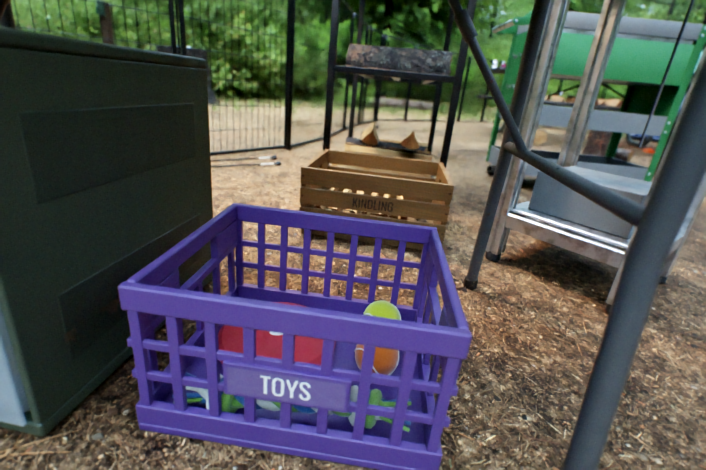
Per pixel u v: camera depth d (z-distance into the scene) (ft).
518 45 6.063
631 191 2.618
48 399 1.375
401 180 3.119
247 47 20.591
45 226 1.268
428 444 1.341
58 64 1.234
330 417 1.563
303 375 1.279
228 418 1.406
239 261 2.248
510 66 6.309
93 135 1.407
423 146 6.081
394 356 1.730
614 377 1.026
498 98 1.922
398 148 5.282
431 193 3.120
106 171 1.493
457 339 1.167
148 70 1.655
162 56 1.733
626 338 0.997
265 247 2.200
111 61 1.447
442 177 3.544
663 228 0.913
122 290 1.240
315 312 1.199
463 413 1.694
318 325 1.205
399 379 1.264
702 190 2.881
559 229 2.855
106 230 1.541
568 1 2.624
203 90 2.113
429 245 2.039
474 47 1.859
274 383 1.304
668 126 5.646
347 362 1.883
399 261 2.136
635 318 0.982
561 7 2.595
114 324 1.659
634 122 5.652
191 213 2.167
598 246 2.623
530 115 2.850
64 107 1.277
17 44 1.101
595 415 1.066
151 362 1.445
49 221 1.280
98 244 1.509
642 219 0.960
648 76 5.422
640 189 2.716
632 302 0.979
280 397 1.323
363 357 1.238
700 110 0.829
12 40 1.084
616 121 5.655
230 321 1.237
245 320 1.229
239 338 1.872
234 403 1.490
